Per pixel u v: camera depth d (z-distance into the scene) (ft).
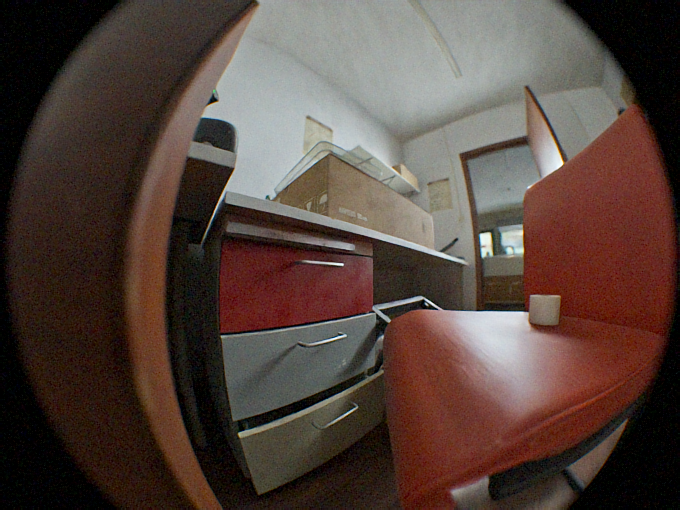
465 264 5.473
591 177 0.639
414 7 2.224
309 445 1.105
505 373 0.379
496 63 3.226
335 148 5.074
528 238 1.474
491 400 0.316
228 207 1.029
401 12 2.513
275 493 0.846
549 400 0.213
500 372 0.392
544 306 0.848
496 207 15.279
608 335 0.347
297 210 1.306
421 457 0.279
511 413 0.247
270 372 1.162
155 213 0.199
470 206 6.135
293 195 2.249
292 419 1.061
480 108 5.410
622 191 0.358
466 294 6.088
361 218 2.002
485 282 9.756
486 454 0.198
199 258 2.657
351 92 5.698
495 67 3.392
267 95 3.579
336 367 1.579
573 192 0.858
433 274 7.114
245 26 0.265
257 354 1.119
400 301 2.727
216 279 1.131
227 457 1.133
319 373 1.446
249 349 1.088
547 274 1.174
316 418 1.190
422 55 3.835
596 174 0.581
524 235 1.541
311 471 1.162
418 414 0.415
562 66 1.817
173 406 0.234
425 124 7.030
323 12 2.668
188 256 2.533
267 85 3.565
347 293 1.813
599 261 0.614
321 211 1.755
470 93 4.851
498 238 16.073
